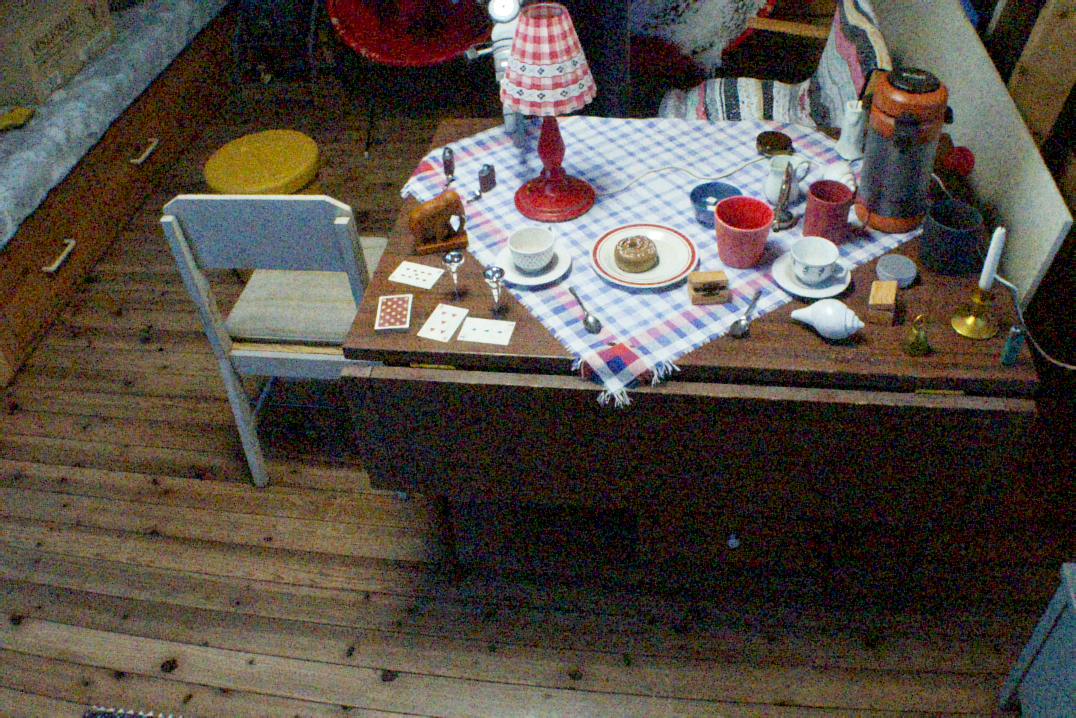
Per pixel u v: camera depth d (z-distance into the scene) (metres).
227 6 3.941
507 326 1.626
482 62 4.036
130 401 2.625
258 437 2.496
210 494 2.356
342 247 1.839
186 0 3.590
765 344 1.559
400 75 4.052
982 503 1.618
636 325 1.610
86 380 2.702
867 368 1.505
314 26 3.644
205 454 2.459
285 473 2.397
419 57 3.396
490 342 1.598
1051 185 1.729
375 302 1.695
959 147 1.872
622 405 1.568
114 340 2.831
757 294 1.646
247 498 2.341
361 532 2.248
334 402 2.580
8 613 2.102
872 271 1.687
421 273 1.750
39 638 2.047
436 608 2.082
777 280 1.653
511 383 1.573
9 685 1.954
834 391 1.519
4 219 2.594
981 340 1.538
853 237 1.764
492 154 2.052
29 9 3.057
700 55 2.978
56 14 3.006
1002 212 1.928
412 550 2.202
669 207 1.865
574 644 1.999
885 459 1.575
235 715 1.901
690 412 1.559
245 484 2.376
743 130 2.076
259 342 2.156
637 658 1.966
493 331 1.619
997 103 2.030
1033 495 2.209
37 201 2.745
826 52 2.608
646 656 1.968
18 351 2.744
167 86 3.519
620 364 1.540
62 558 2.219
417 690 1.934
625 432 1.611
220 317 2.083
